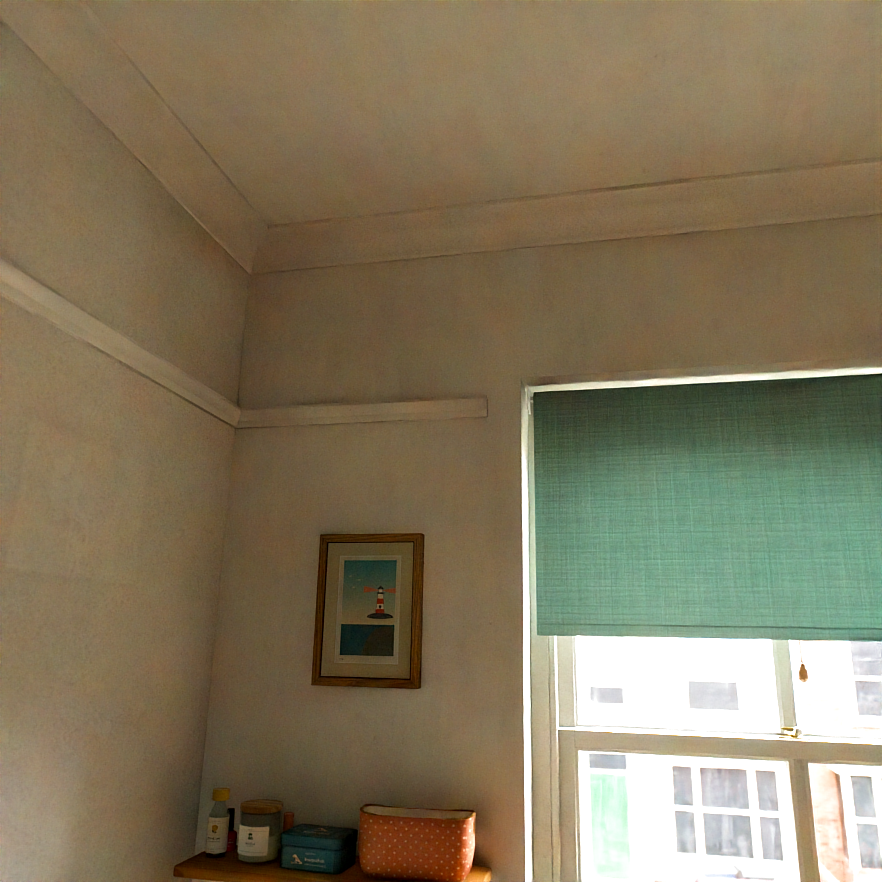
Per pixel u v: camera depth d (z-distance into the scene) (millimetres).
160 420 1411
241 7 1132
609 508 1500
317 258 1756
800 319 1475
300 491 1618
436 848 1251
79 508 1186
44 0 1106
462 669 1444
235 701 1528
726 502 1453
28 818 1059
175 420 1461
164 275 1444
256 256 1789
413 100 1318
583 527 1502
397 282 1700
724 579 1418
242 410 1676
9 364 1058
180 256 1501
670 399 1531
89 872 1175
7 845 1021
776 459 1454
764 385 1497
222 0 1120
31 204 1111
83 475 1198
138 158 1368
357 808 1420
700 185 1527
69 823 1137
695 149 1432
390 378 1641
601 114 1343
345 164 1499
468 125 1379
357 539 1536
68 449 1167
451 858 1242
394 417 1603
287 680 1515
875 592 1355
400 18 1145
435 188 1572
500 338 1608
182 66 1251
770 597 1392
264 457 1659
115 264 1299
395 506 1561
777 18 1131
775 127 1367
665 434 1514
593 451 1538
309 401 1671
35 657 1083
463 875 1244
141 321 1365
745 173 1499
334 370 1677
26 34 1106
